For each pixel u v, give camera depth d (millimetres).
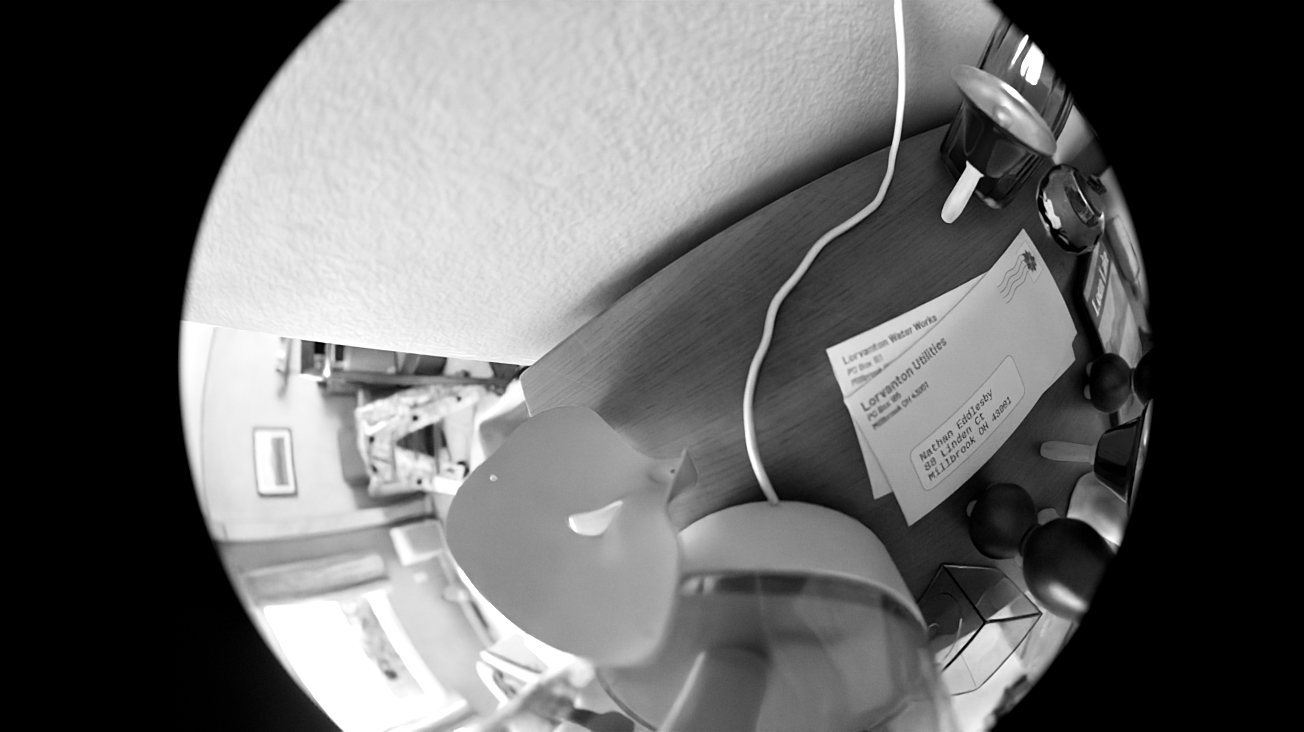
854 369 152
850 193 157
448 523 108
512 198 129
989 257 109
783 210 177
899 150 137
